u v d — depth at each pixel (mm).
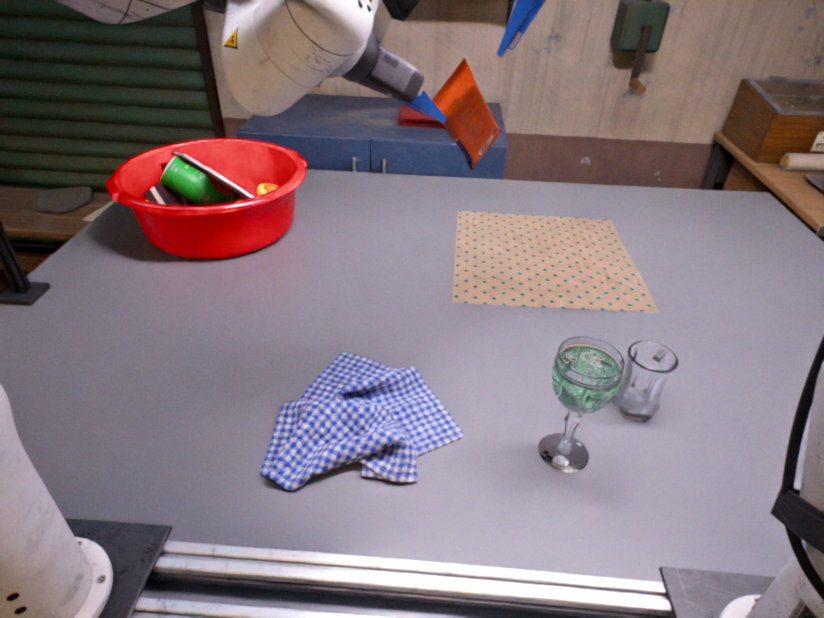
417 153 1701
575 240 1247
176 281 1071
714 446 775
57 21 2072
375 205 1368
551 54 1935
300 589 591
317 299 1035
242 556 595
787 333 989
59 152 2363
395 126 1793
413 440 762
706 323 1007
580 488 711
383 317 995
